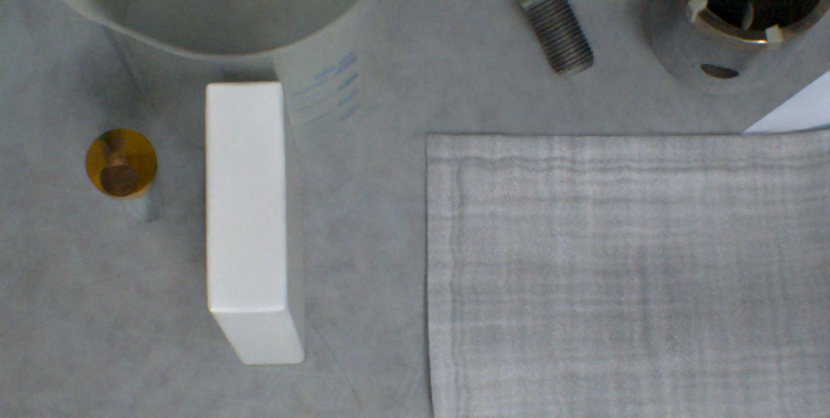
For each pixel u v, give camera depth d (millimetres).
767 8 577
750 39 525
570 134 589
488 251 579
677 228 582
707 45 539
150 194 553
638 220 583
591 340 563
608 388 556
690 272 575
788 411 549
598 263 578
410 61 593
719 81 566
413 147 587
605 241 581
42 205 580
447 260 578
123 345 572
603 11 598
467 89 591
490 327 568
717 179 586
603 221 582
